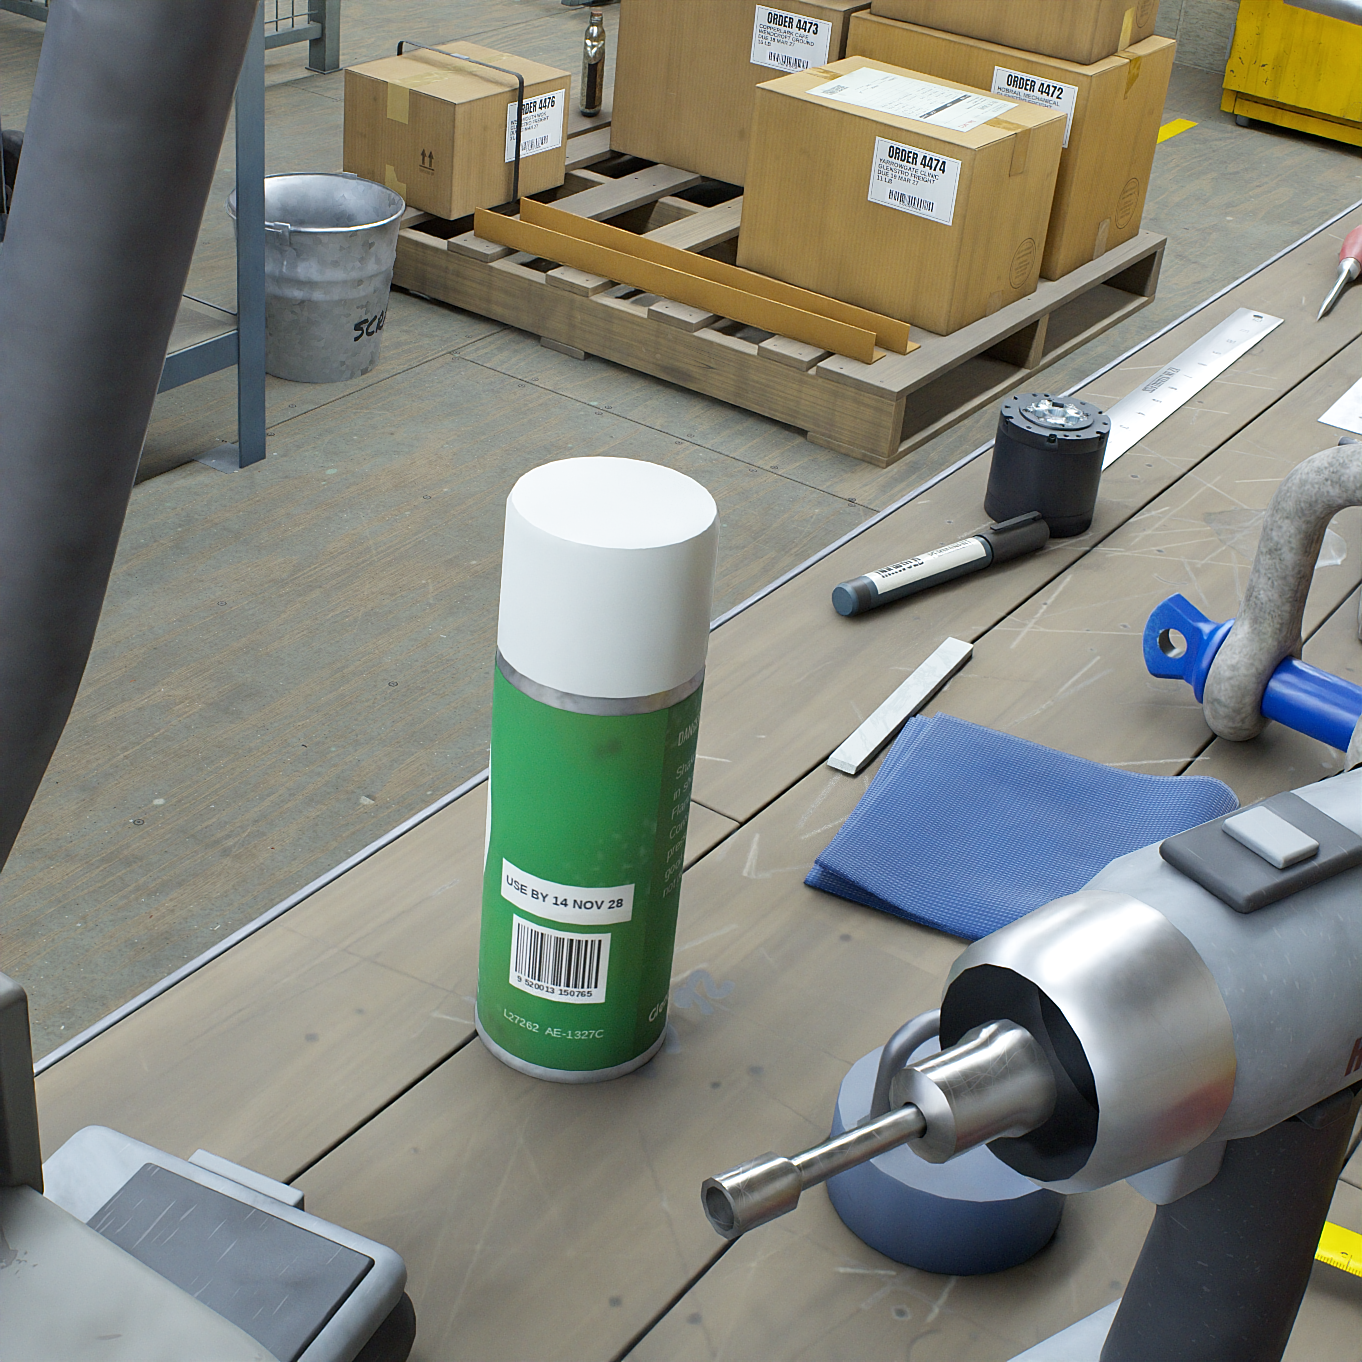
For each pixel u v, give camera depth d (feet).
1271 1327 1.650
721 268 11.319
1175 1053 1.315
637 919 2.252
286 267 10.561
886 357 10.824
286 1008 2.404
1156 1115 1.314
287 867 7.431
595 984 2.275
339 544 9.483
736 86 12.704
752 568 9.640
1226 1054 1.336
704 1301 2.089
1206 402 4.176
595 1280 2.100
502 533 9.712
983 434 11.151
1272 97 16.369
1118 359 4.331
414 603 9.092
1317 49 16.035
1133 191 12.546
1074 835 2.809
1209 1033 1.328
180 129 0.734
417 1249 2.113
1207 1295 1.638
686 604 2.081
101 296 0.774
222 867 7.397
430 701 8.438
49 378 0.796
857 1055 2.424
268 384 10.880
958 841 2.773
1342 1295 2.168
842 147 11.083
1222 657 2.986
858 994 2.518
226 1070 2.308
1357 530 3.739
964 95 11.442
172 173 0.746
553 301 11.464
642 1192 2.209
